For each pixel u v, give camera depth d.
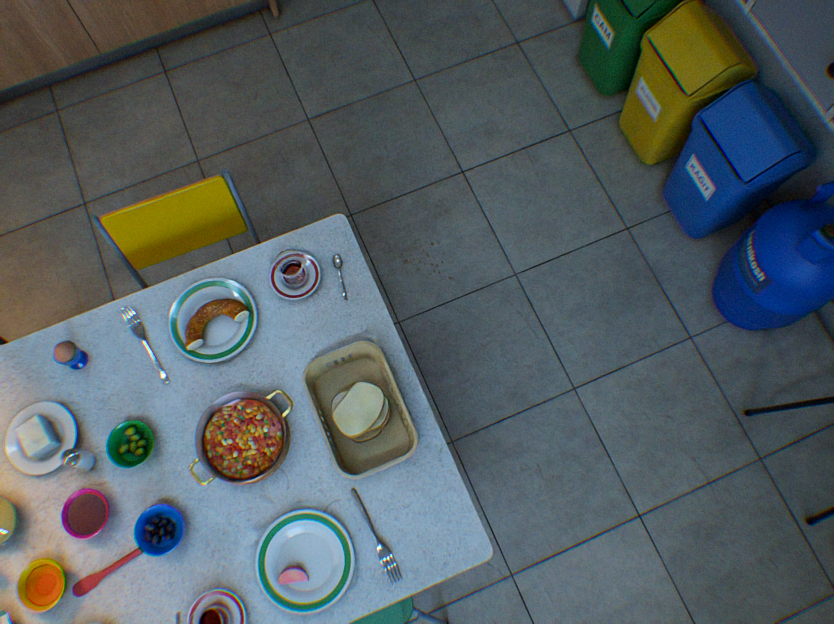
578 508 2.085
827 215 1.855
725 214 2.164
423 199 2.425
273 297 1.519
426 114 2.535
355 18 2.681
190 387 1.458
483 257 2.350
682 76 2.042
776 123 1.903
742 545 2.040
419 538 1.353
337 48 2.637
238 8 2.658
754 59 2.112
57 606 1.325
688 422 2.159
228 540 1.359
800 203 1.913
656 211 2.392
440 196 2.427
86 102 2.585
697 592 2.002
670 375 2.208
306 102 2.562
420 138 2.503
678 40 2.048
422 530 1.357
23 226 2.425
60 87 2.609
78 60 2.482
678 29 2.047
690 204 2.249
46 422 1.414
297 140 2.511
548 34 2.638
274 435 1.401
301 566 1.337
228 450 1.388
